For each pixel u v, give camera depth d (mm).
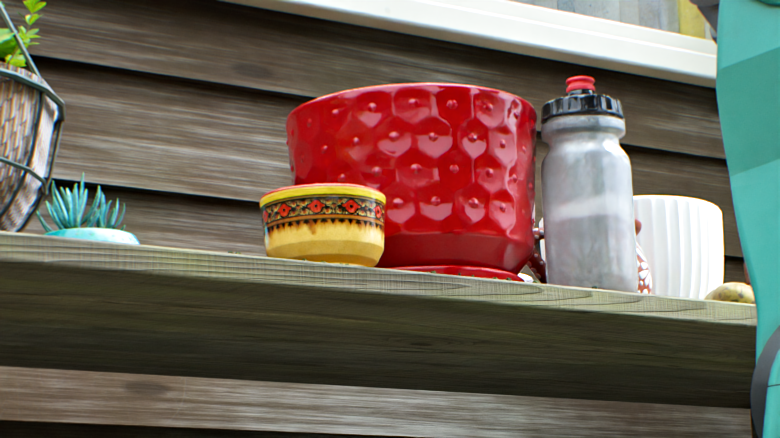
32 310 1510
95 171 1883
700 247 1877
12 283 1413
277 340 1686
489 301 1570
